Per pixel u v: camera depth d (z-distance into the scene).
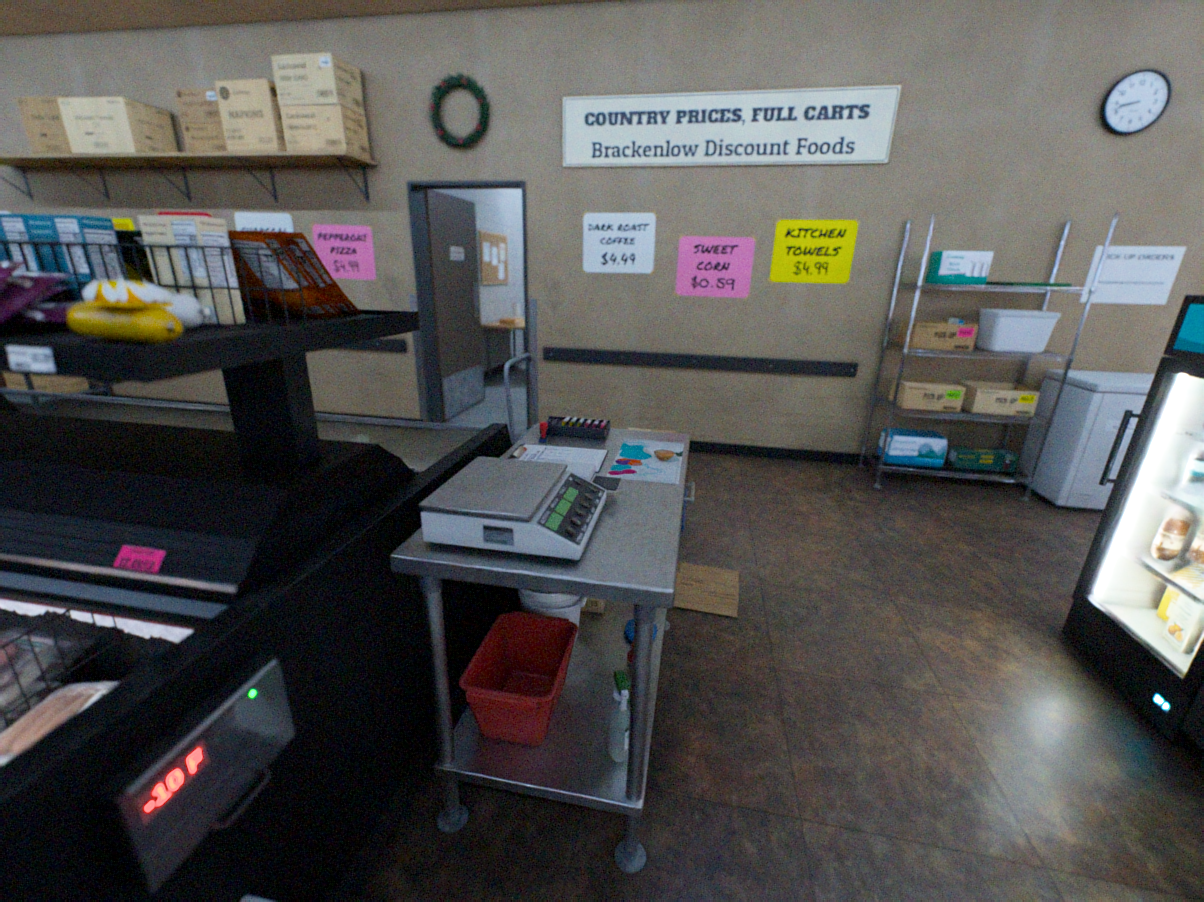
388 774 1.370
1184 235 3.463
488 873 1.349
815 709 1.880
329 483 1.139
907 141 3.579
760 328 4.134
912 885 1.347
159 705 0.742
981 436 4.080
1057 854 1.431
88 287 0.779
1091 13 3.212
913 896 1.324
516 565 1.123
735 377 4.290
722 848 1.420
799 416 4.292
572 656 1.789
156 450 1.220
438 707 1.327
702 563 2.804
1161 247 3.503
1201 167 3.342
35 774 0.608
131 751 0.710
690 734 1.765
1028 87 3.374
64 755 0.633
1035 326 3.456
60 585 1.018
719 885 1.335
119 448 1.227
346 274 4.642
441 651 1.278
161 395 5.444
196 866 0.825
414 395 4.894
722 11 3.546
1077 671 2.099
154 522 1.012
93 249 1.089
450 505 1.154
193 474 1.089
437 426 2.027
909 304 3.886
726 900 1.304
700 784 1.595
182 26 4.235
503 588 2.134
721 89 3.685
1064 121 3.394
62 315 0.946
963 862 1.404
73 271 1.094
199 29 4.223
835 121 3.609
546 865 1.369
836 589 2.602
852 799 1.562
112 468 1.110
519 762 1.401
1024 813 1.537
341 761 1.167
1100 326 3.708
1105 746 1.766
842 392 4.170
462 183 4.201
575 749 1.443
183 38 4.269
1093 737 1.799
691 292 4.145
